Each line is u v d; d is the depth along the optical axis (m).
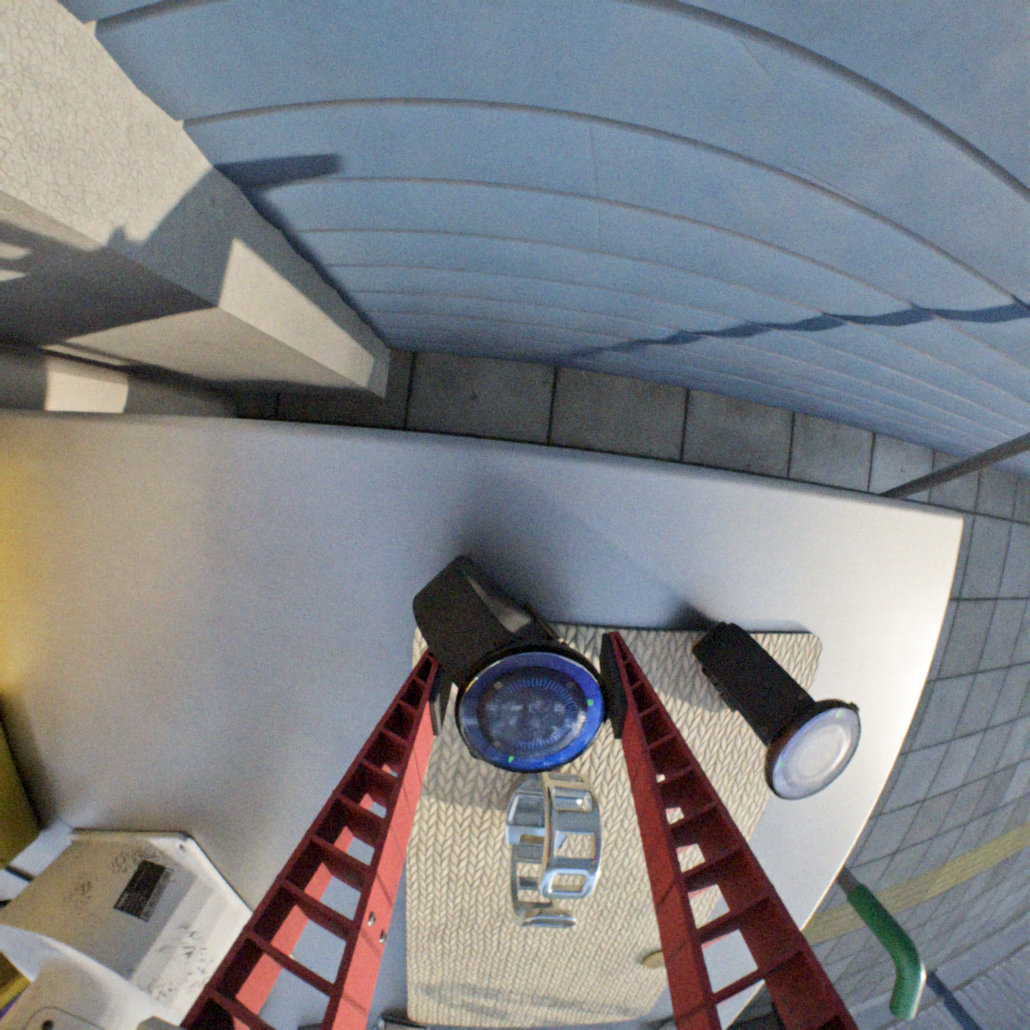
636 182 0.246
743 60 0.129
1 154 0.085
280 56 0.140
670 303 0.461
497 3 0.120
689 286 0.399
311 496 0.149
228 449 0.146
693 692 0.161
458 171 0.258
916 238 0.213
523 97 0.182
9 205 0.103
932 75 0.095
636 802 0.079
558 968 0.179
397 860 0.063
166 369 0.575
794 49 0.117
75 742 0.153
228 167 0.231
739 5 0.101
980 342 0.312
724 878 0.058
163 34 0.110
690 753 0.078
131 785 0.157
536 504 0.154
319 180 0.270
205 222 0.240
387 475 0.150
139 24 0.101
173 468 0.145
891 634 0.169
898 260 0.241
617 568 0.157
